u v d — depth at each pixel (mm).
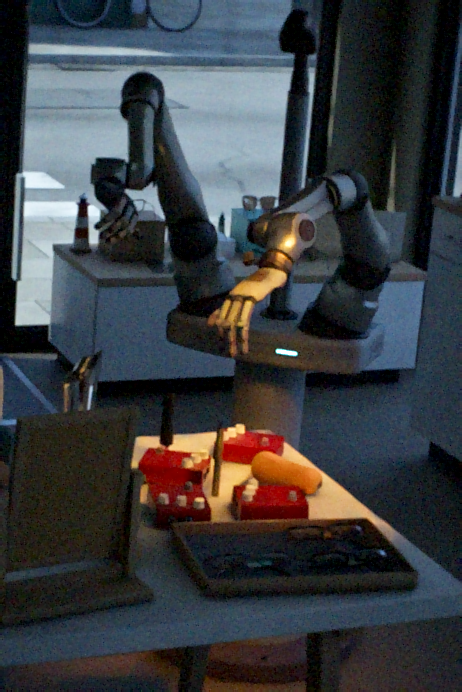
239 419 3894
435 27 6323
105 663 3880
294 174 3794
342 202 3321
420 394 5442
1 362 6170
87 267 5835
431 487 5234
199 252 3846
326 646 2664
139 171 3501
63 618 2372
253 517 2776
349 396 6121
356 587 2543
